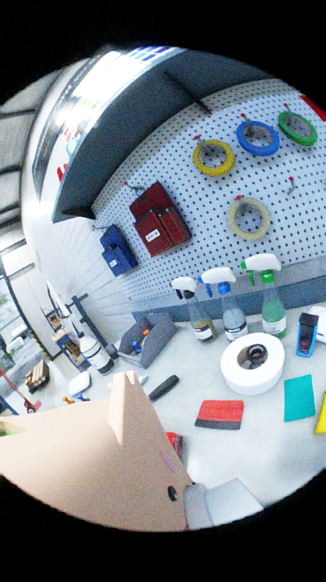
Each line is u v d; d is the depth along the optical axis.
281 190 0.217
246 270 0.399
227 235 0.384
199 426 0.194
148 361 0.485
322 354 0.148
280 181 0.204
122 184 0.486
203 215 0.395
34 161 0.864
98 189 0.551
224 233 0.386
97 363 0.511
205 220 0.400
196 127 0.225
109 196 0.555
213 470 0.085
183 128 0.244
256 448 0.090
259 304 0.413
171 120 0.235
